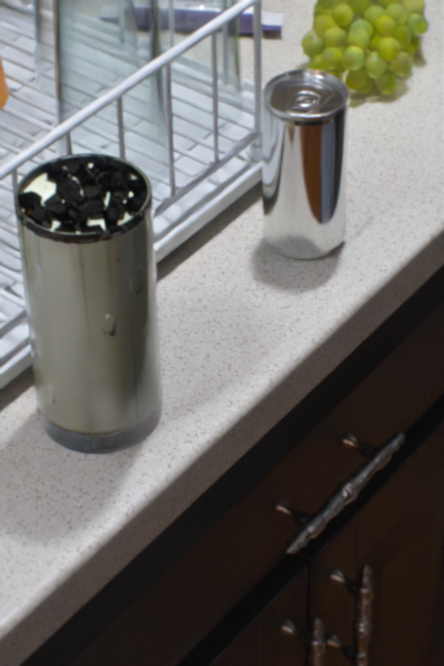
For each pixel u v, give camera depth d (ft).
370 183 3.810
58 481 3.149
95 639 3.276
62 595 3.004
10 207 3.574
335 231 3.580
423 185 3.802
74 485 3.141
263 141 3.484
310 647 3.954
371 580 4.042
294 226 3.542
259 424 3.359
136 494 3.122
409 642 4.820
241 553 3.651
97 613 3.268
